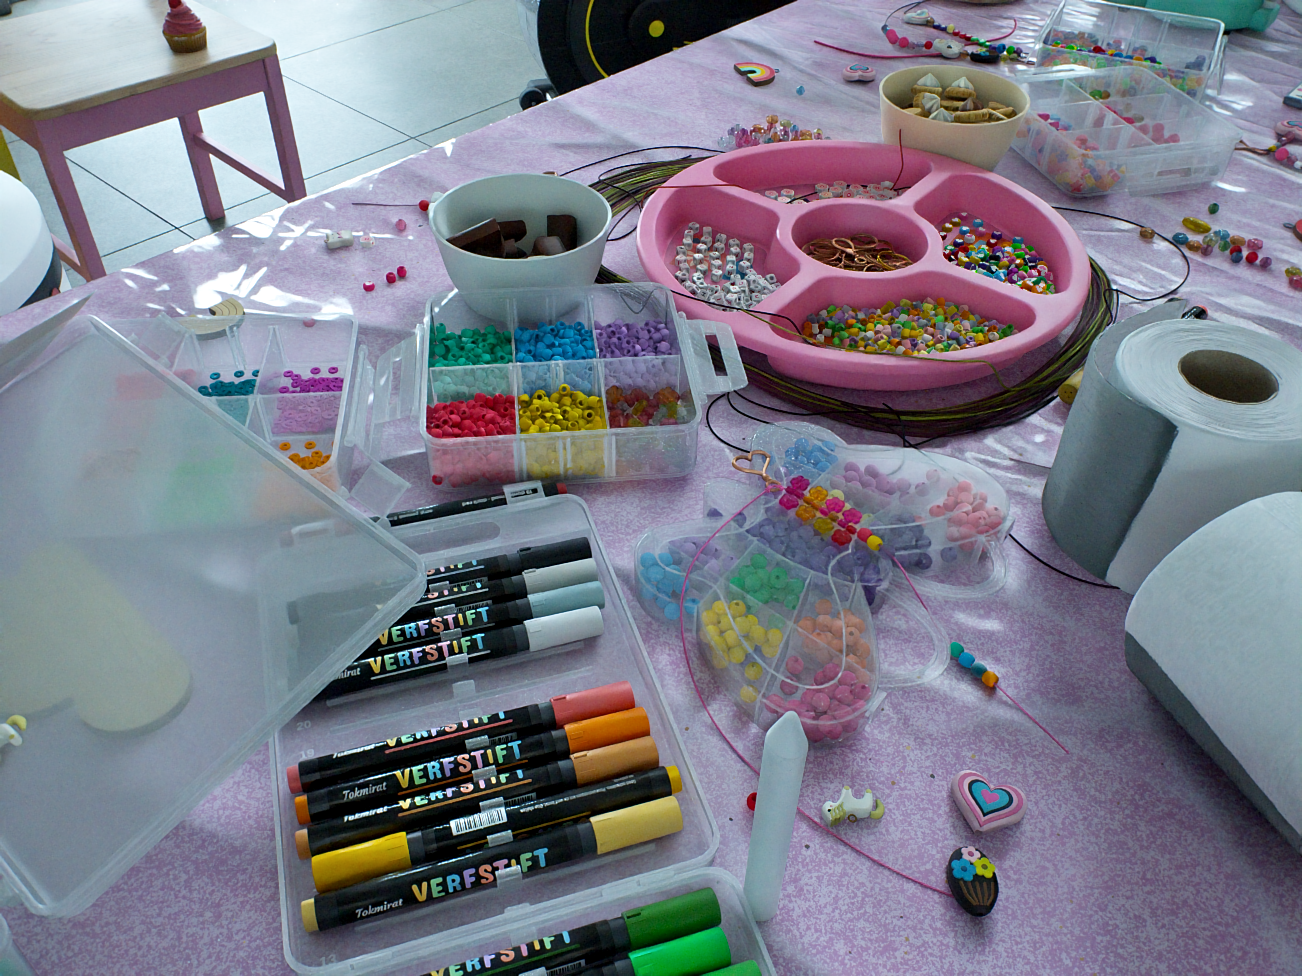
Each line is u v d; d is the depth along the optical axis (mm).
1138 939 406
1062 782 454
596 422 598
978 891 408
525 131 901
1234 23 1087
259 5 3222
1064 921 410
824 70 1012
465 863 405
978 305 689
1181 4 1089
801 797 446
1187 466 480
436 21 3170
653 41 2298
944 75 886
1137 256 774
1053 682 493
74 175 2419
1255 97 986
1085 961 399
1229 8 1077
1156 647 441
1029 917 411
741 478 590
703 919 394
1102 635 514
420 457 596
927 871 423
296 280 724
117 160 2477
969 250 760
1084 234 796
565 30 2254
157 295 706
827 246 751
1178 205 832
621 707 464
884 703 482
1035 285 710
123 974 387
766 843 372
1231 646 408
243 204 2346
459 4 3277
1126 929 409
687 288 704
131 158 2487
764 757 347
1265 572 409
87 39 1797
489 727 450
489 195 727
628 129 909
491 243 689
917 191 775
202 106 1786
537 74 2906
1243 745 407
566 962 382
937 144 818
